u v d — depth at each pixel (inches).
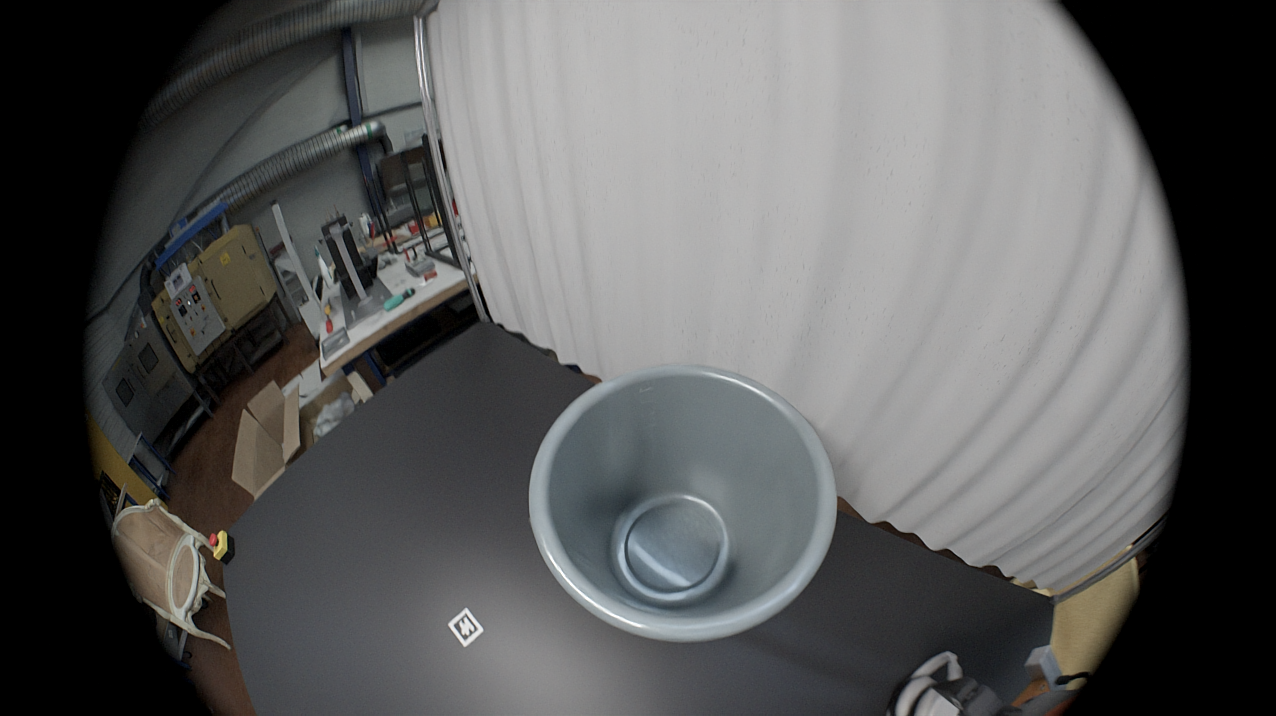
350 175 113.14
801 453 10.99
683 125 11.29
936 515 12.73
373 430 24.37
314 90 63.55
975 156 4.77
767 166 10.52
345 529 16.03
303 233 102.80
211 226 41.34
